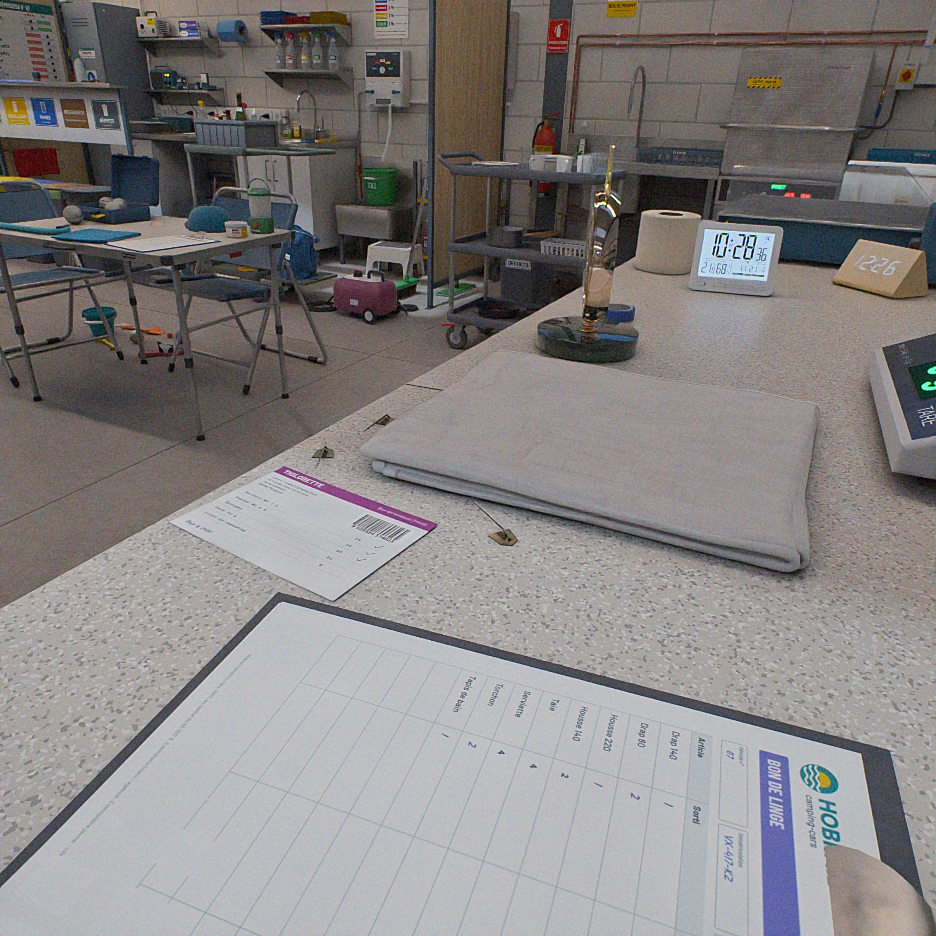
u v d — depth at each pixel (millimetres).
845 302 1127
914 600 426
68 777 298
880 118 4189
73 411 2930
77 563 1975
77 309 4342
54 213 3389
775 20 4237
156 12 6108
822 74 3628
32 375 2970
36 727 321
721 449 557
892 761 314
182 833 272
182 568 434
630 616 405
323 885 256
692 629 396
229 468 2514
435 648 370
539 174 3233
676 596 423
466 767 304
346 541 465
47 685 344
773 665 372
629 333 849
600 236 748
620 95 4782
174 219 3051
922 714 344
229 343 3819
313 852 267
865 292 1198
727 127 3857
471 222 4843
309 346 3812
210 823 276
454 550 460
